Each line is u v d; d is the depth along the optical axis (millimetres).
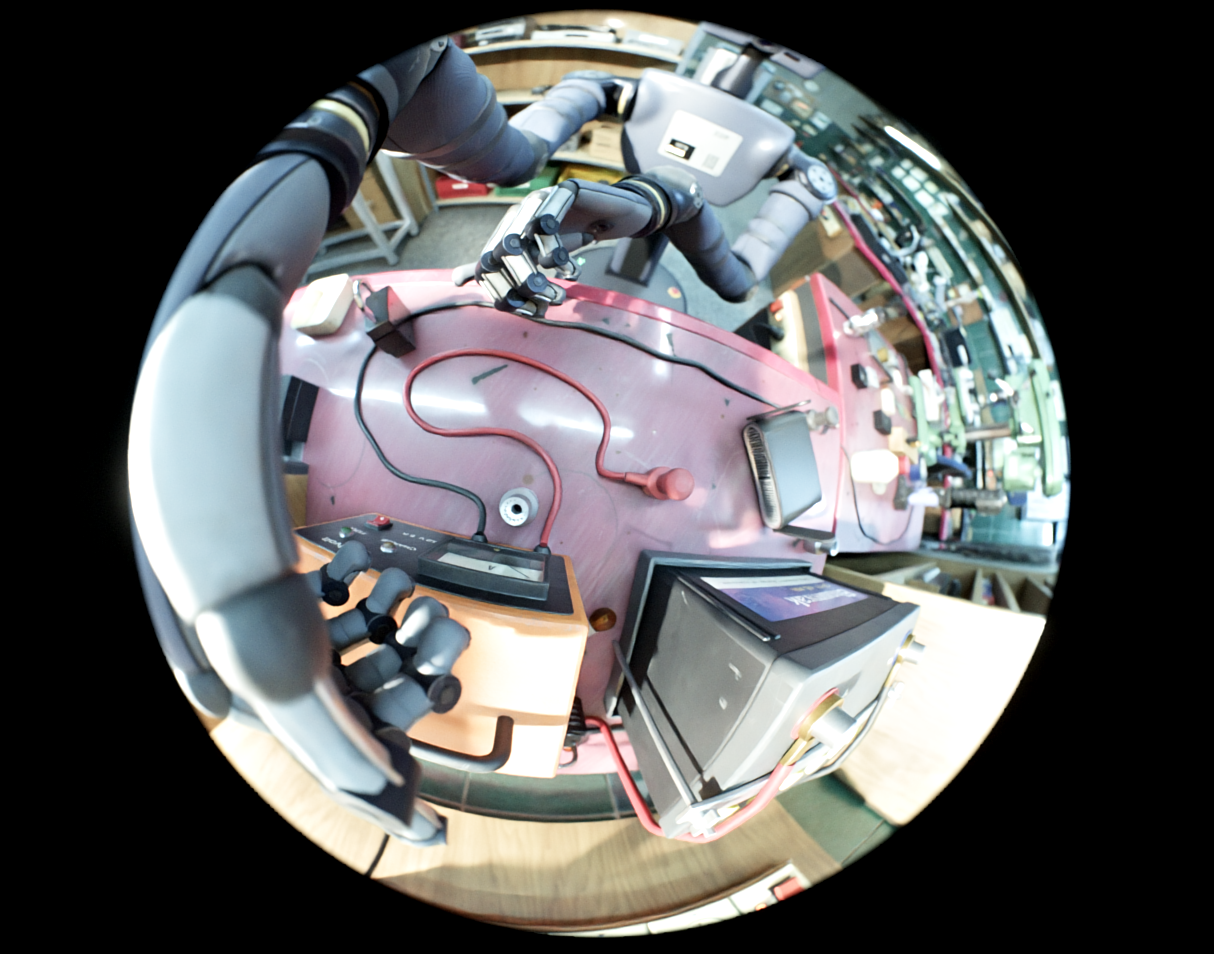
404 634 62
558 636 106
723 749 75
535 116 114
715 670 111
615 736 235
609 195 109
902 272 515
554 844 83
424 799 101
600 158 673
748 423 247
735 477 262
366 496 199
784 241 291
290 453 174
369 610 64
